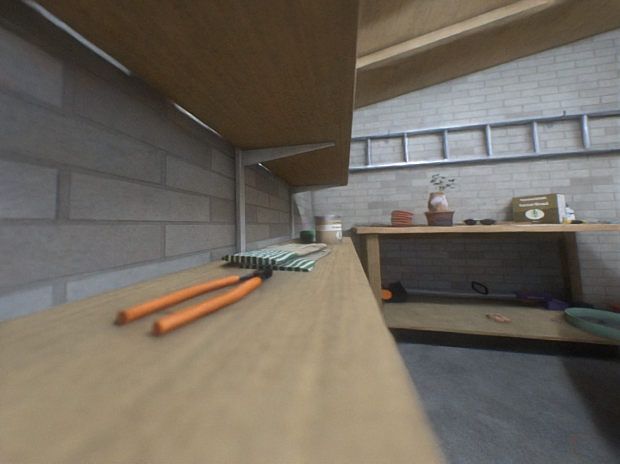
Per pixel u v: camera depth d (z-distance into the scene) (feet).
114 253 0.799
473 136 5.024
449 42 3.978
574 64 4.688
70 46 0.697
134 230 0.879
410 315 3.854
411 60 4.248
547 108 4.744
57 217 0.645
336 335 0.406
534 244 4.642
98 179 0.758
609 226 2.747
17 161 0.571
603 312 3.536
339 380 0.289
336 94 1.018
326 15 0.632
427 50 4.066
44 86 0.631
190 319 0.460
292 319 0.479
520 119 4.612
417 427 0.221
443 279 4.974
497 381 2.753
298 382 0.287
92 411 0.248
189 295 0.613
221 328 0.443
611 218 4.389
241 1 0.588
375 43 3.652
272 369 0.314
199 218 1.277
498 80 4.985
